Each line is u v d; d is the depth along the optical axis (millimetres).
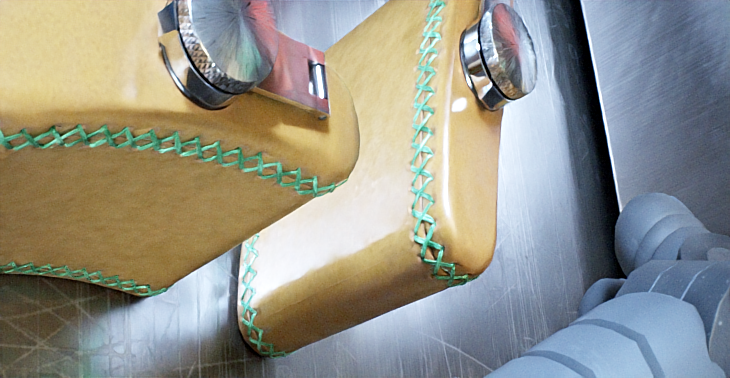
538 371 113
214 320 266
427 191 208
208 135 161
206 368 259
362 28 278
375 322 314
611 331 115
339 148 181
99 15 147
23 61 135
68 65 140
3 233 188
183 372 253
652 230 189
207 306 265
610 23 457
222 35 147
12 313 221
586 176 456
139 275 231
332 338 298
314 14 336
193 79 150
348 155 184
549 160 433
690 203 408
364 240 224
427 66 224
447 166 207
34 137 141
